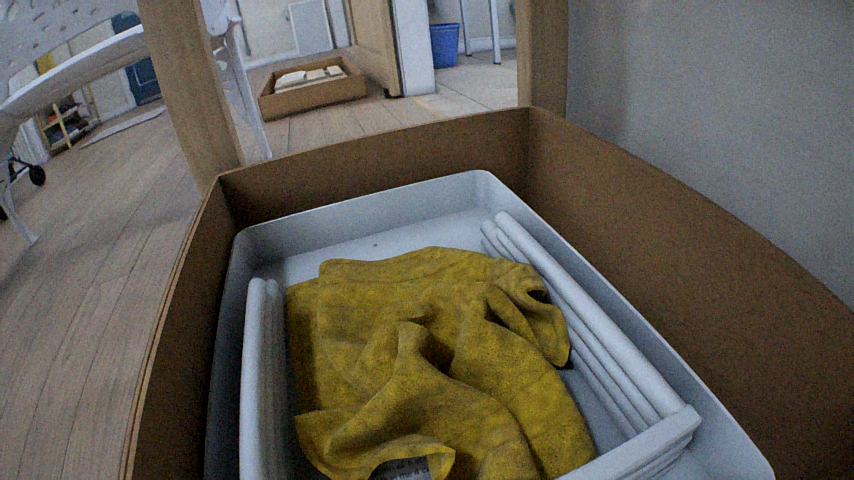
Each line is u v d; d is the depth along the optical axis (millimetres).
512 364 242
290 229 410
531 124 466
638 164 305
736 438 155
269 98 1447
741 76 250
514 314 262
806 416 163
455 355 256
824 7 137
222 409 227
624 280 368
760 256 201
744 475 146
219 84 375
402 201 434
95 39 2806
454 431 227
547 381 228
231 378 261
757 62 227
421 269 376
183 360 211
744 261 216
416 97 1462
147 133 1920
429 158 456
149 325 545
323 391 270
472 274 350
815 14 148
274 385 251
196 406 207
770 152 246
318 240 429
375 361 245
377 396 214
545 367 233
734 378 237
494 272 332
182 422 183
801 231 231
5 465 288
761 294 204
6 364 466
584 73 474
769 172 253
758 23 208
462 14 2116
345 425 216
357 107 1458
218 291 310
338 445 216
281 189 420
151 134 1858
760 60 223
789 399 180
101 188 1222
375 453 211
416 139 437
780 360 190
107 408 406
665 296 310
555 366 273
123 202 1033
